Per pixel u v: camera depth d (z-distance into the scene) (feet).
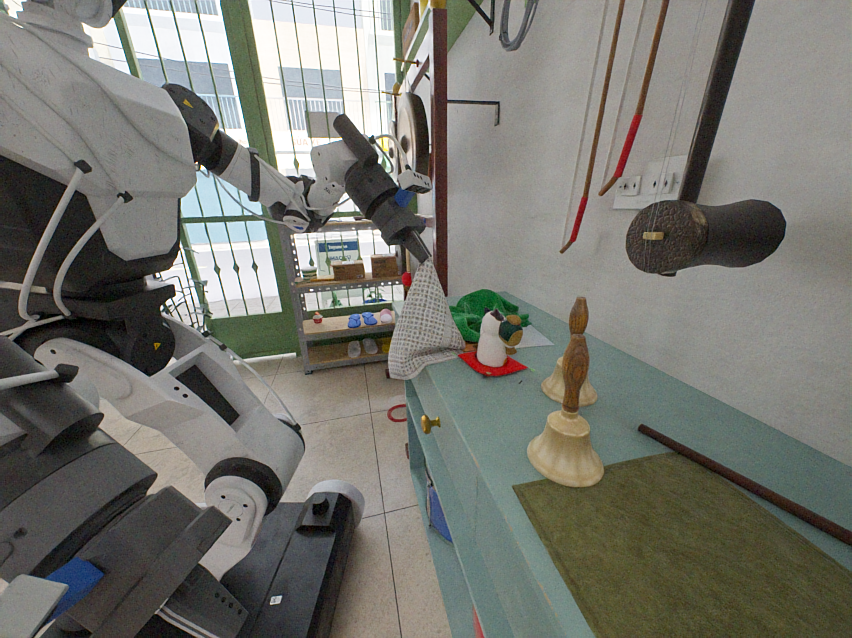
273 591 2.441
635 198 1.757
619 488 1.069
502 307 2.642
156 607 0.717
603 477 1.113
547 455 1.142
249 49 5.658
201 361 1.993
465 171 4.262
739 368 1.437
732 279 1.425
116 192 1.364
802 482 1.080
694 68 1.482
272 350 7.619
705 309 1.547
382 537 3.424
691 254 1.079
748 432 1.312
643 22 1.693
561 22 2.266
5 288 1.499
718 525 0.941
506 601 1.097
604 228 2.090
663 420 1.398
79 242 1.250
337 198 2.315
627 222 1.916
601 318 2.201
